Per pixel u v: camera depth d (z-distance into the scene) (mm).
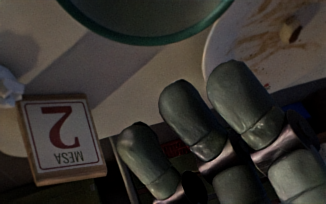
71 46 285
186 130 96
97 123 401
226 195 98
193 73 383
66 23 264
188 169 874
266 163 87
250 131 84
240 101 81
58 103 327
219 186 100
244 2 290
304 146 81
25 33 258
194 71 381
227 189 98
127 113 406
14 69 285
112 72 332
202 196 108
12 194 1883
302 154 81
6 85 270
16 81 282
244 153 100
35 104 316
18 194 1886
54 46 279
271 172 86
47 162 308
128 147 96
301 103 2260
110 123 411
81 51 294
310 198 79
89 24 154
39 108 317
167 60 347
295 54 410
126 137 96
